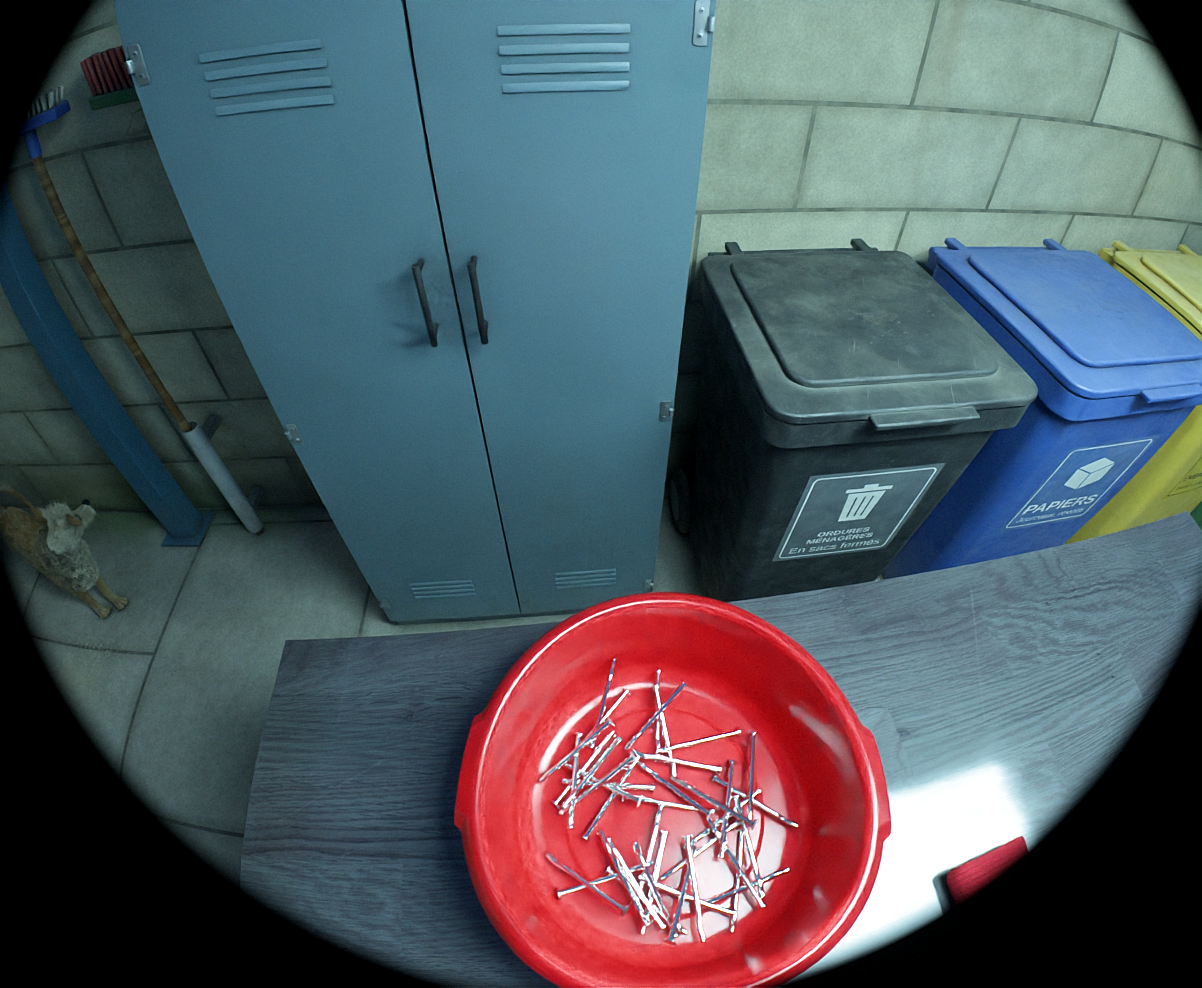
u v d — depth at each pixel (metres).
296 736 0.606
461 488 1.085
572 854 0.526
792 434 0.820
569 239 0.766
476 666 0.685
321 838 0.523
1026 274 1.103
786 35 1.017
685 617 0.619
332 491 1.056
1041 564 0.786
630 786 0.570
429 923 0.468
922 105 1.123
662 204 0.746
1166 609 0.701
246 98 0.602
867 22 1.009
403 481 1.056
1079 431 0.934
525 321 0.847
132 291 1.211
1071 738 0.583
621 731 0.624
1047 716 0.611
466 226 0.739
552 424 0.996
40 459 1.525
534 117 0.658
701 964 0.427
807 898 0.449
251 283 0.757
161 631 1.399
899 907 0.467
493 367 0.898
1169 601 0.710
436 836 0.536
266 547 1.635
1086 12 0.992
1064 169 1.240
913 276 1.081
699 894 0.494
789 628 0.726
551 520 1.181
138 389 1.396
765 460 0.912
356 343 0.842
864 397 0.822
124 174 1.037
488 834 0.446
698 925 0.456
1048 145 1.197
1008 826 0.515
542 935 0.396
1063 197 1.291
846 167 1.203
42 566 1.193
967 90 1.106
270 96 0.605
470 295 0.808
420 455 1.014
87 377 1.247
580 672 0.631
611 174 0.713
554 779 0.585
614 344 0.892
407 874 0.504
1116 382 0.851
